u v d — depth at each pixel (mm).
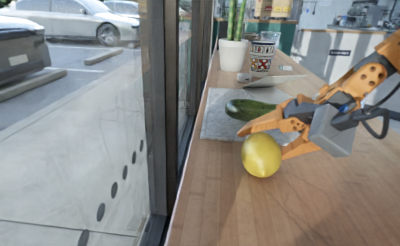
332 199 299
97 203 1537
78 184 1696
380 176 345
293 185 321
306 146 319
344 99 251
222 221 262
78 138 2285
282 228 256
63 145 2162
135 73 4620
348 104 251
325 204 291
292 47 2896
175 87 770
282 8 2753
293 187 317
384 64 241
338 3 6112
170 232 247
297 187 317
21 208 1480
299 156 387
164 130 830
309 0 6158
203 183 319
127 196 1603
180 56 6444
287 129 298
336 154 216
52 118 2671
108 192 1632
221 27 1351
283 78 596
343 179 336
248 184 320
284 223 262
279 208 282
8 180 1711
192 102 1916
